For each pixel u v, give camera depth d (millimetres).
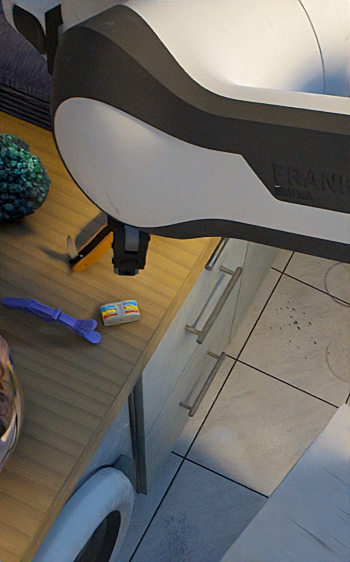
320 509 895
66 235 774
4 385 562
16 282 746
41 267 756
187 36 291
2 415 553
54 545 889
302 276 1882
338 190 263
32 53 777
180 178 297
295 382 1771
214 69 287
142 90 281
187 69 284
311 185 268
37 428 695
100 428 711
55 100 305
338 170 258
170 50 287
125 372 729
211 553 1592
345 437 935
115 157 301
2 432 557
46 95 770
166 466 1646
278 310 1835
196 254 791
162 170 297
